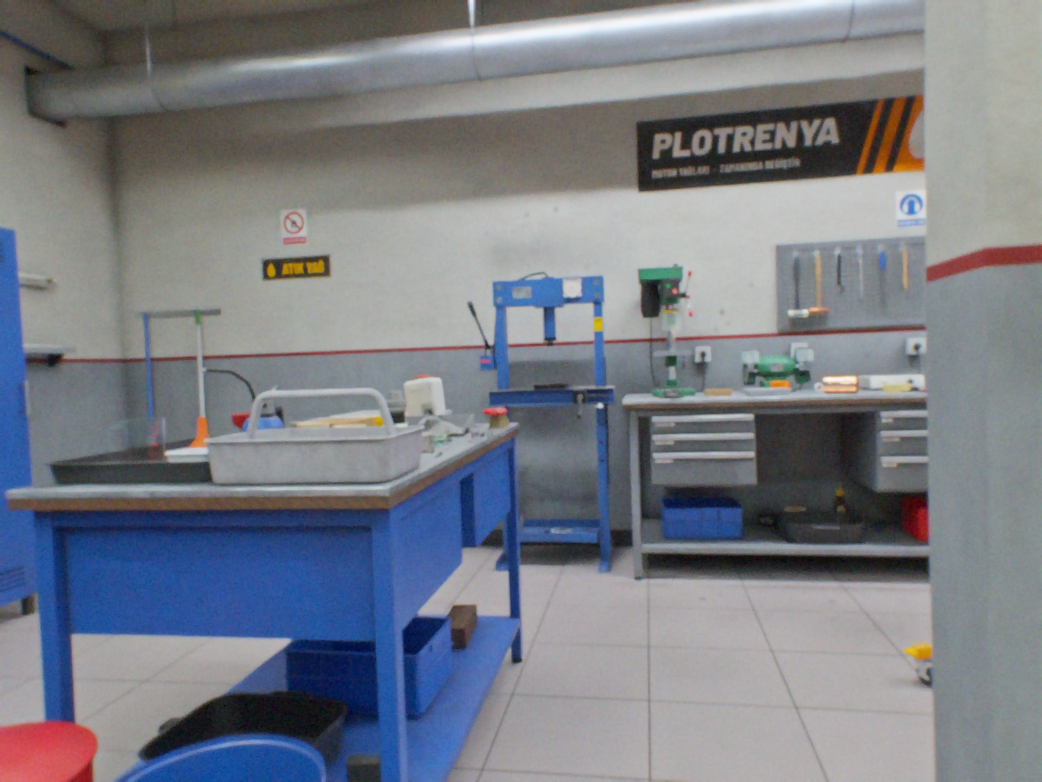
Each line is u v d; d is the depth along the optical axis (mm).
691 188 4175
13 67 4063
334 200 4534
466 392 4452
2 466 3326
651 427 3610
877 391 3658
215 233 4676
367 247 4513
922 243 3973
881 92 3991
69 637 1544
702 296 4195
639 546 3648
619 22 3599
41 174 4219
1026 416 938
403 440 1471
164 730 1733
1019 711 956
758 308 4147
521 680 2553
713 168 4150
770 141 4093
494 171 4361
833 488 4126
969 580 1012
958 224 1014
